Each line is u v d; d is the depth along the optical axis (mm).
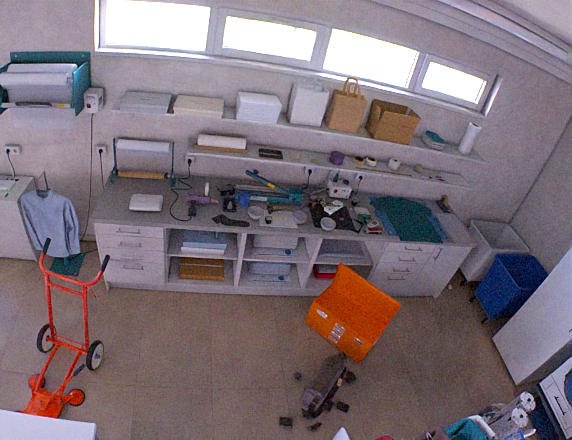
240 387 2653
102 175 2948
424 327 3492
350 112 2759
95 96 2401
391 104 2940
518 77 2848
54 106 2218
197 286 3249
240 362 2828
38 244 2831
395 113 2719
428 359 3178
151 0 2236
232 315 3181
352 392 2791
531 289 3190
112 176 2797
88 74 2403
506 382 3069
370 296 3054
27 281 2896
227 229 2709
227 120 2605
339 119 2795
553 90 2957
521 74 2828
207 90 2680
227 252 3056
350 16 2419
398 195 3637
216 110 2530
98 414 2205
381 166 3238
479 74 2891
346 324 2994
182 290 3261
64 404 2149
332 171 3341
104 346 2641
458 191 3708
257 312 3265
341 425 2543
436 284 3647
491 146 3355
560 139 3362
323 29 2539
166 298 3164
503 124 3188
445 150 3101
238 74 2630
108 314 2882
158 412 2344
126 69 2458
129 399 2362
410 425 2612
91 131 2657
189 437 2254
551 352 2663
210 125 2881
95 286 3070
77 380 2354
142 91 2597
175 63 2497
